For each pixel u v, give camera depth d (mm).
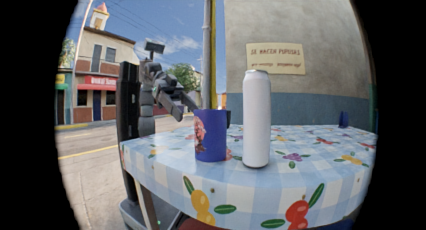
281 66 2411
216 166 264
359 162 101
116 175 1303
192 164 271
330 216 107
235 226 186
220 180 208
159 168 260
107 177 1149
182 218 726
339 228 151
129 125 696
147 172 281
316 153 249
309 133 473
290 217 150
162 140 456
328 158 198
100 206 615
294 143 370
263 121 231
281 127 699
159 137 499
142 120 651
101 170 1227
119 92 618
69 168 626
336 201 106
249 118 242
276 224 159
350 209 76
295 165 222
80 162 1028
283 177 190
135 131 758
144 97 690
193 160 293
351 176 94
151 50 797
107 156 1777
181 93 438
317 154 241
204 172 237
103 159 1591
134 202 646
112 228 497
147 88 715
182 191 234
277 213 160
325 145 282
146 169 283
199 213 217
